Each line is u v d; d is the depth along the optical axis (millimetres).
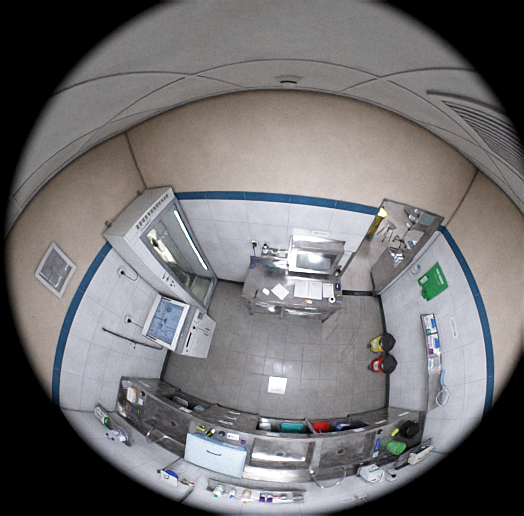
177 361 1906
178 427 818
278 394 1691
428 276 1414
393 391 1317
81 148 340
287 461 622
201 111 855
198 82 349
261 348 2191
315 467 461
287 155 1112
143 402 818
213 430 788
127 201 1222
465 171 643
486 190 475
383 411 1088
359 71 206
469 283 745
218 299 2746
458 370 482
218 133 1009
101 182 820
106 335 883
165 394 1221
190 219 1804
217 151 1134
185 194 1511
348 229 1581
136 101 272
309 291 1932
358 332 2285
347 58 154
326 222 1564
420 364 1100
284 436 831
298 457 666
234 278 2836
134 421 563
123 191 1133
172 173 1316
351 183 1192
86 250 763
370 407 1344
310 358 2065
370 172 1071
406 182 1027
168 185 1435
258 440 859
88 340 625
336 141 953
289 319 2521
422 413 562
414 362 1224
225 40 104
